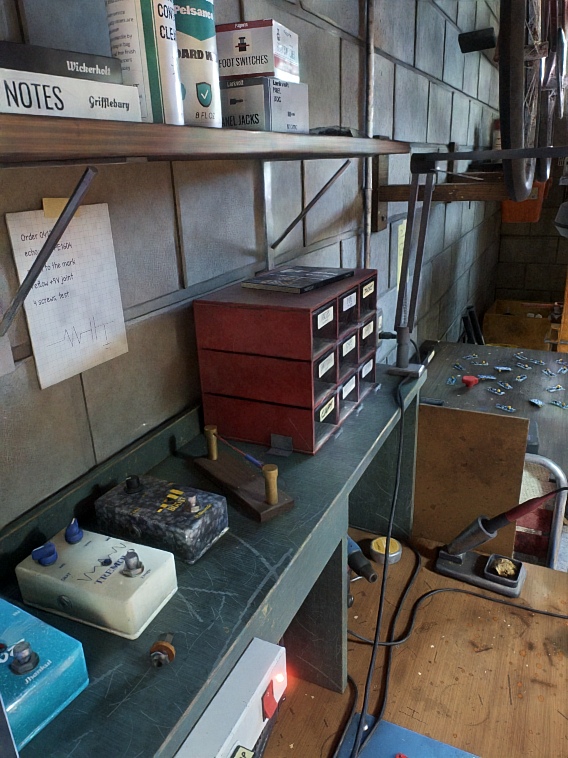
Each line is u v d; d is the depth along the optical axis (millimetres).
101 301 626
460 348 2130
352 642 897
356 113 1273
